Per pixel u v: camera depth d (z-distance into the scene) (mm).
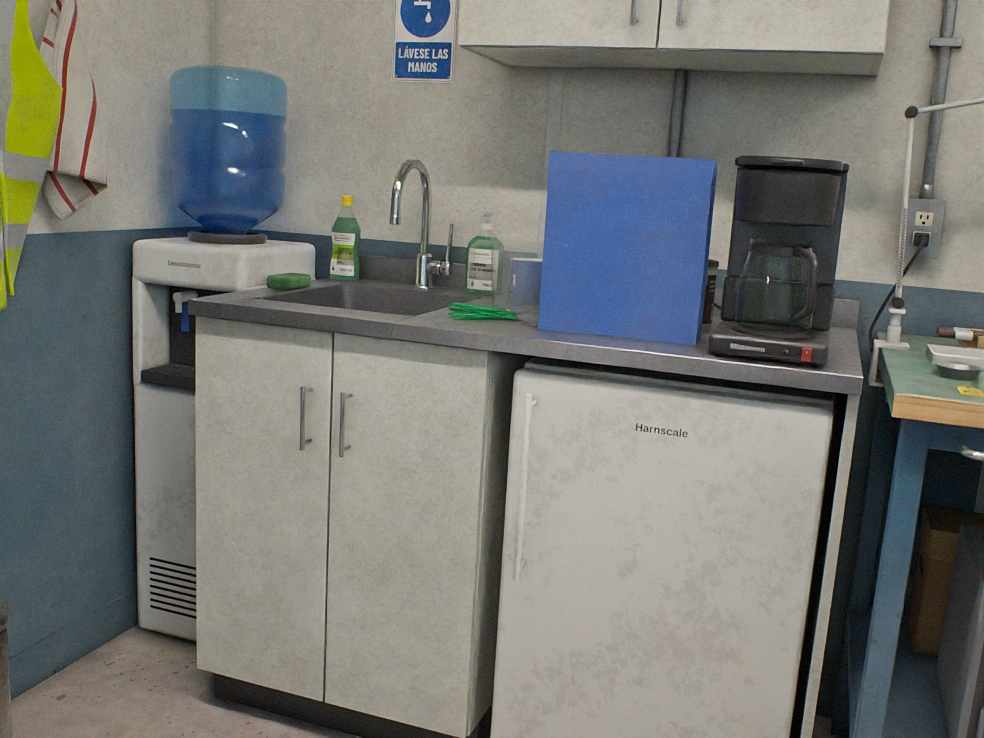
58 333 2057
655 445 1620
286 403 1850
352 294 2272
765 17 1702
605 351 1599
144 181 2258
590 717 1742
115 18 2102
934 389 1402
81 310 2113
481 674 1883
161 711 2046
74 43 1878
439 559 1792
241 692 2089
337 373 1801
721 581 1620
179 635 2336
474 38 1886
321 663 1921
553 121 2173
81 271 2099
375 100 2312
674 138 2066
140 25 2179
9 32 1718
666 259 1660
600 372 1700
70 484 2144
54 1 1852
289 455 1866
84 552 2212
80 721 1988
